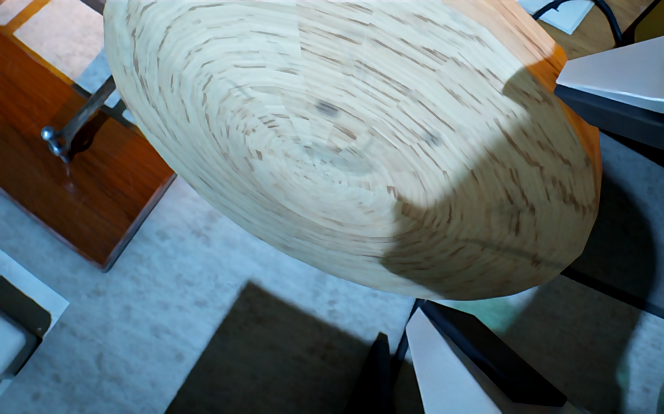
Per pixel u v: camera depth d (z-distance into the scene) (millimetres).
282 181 210
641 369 385
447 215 182
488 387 62
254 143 198
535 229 169
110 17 181
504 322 379
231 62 169
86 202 306
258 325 315
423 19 128
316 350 318
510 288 204
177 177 362
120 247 301
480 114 142
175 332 290
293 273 349
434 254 205
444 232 190
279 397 287
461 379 65
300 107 170
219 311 312
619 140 571
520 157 148
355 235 218
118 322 279
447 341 74
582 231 161
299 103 169
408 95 148
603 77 81
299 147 187
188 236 337
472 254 195
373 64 145
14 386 230
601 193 508
